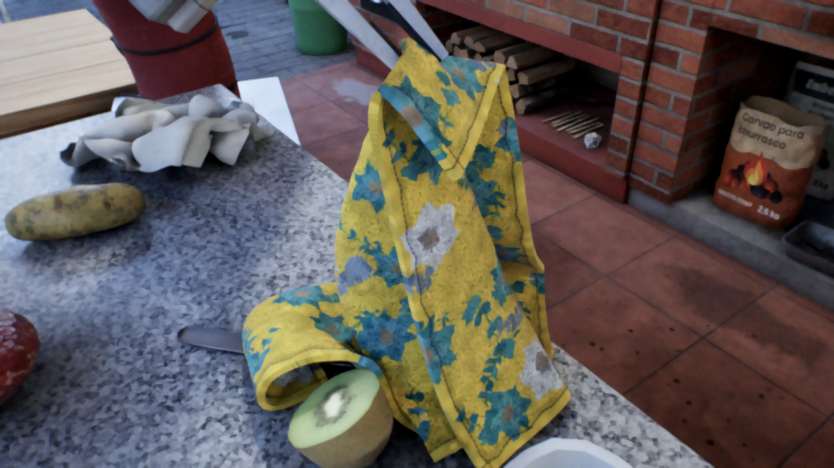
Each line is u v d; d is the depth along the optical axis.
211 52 0.886
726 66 1.866
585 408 0.367
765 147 1.828
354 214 0.343
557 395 0.358
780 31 1.570
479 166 0.338
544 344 0.395
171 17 0.249
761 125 1.821
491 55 2.615
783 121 1.879
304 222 0.528
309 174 0.593
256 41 3.663
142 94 0.906
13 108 1.079
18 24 1.466
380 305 0.372
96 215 0.501
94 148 0.567
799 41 1.543
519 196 0.348
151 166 0.554
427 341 0.308
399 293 0.369
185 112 0.674
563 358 0.399
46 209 0.493
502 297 0.332
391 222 0.273
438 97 0.258
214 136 0.596
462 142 0.262
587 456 0.261
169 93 0.883
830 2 1.460
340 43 3.467
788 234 1.808
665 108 1.914
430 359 0.313
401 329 0.372
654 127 1.970
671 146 1.945
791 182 1.821
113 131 0.593
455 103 0.268
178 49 0.852
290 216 0.536
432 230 0.288
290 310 0.389
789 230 1.909
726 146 2.097
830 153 1.974
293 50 3.524
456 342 0.320
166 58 0.856
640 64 1.907
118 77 1.183
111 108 1.192
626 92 1.984
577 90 2.739
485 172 0.340
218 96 0.745
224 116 0.641
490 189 0.347
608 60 1.996
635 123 2.012
